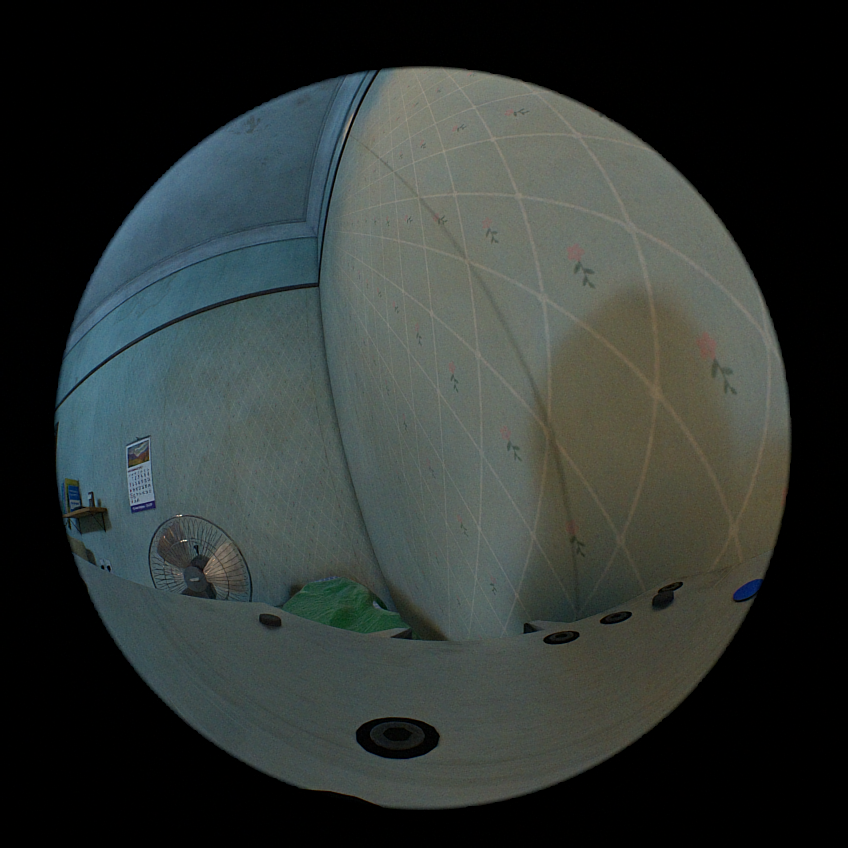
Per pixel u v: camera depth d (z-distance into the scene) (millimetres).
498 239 103
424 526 326
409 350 250
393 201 193
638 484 70
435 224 147
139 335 622
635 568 68
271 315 1145
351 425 745
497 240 104
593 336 78
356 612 445
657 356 53
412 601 571
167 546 352
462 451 200
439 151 94
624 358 68
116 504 409
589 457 95
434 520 288
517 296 110
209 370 923
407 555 465
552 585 123
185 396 829
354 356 516
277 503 969
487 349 145
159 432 709
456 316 164
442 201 127
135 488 542
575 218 57
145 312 638
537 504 132
